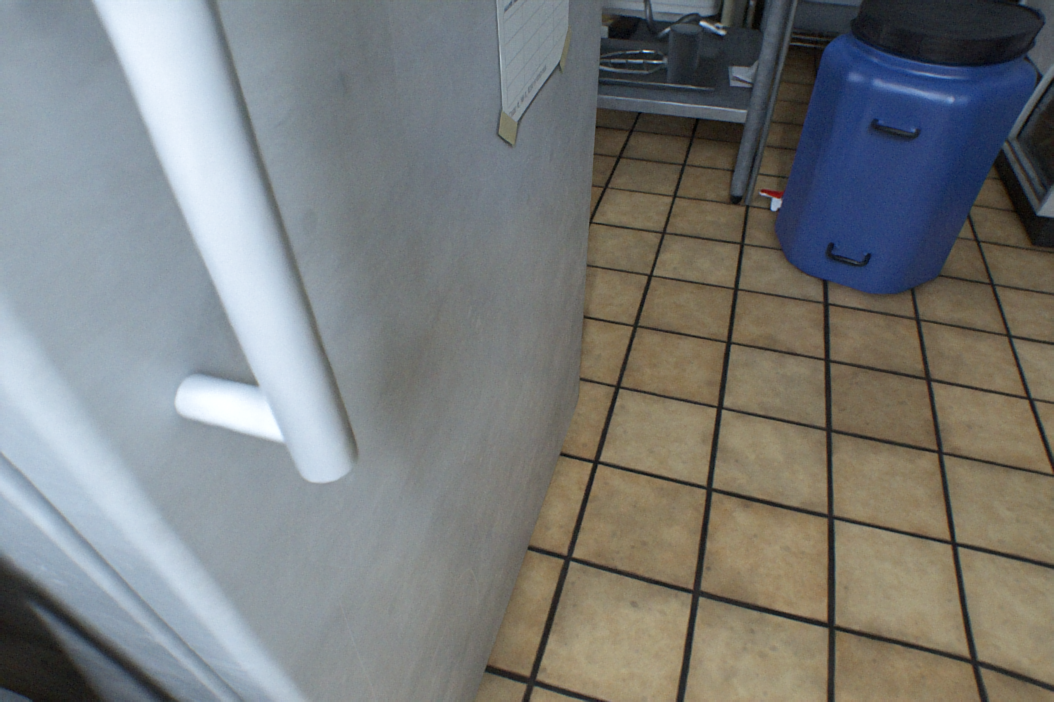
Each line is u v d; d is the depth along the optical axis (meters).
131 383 0.208
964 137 1.246
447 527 0.577
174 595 0.265
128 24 0.122
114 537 0.236
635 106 1.722
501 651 0.944
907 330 1.439
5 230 0.158
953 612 0.968
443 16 0.367
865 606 0.980
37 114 0.160
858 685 0.895
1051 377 1.326
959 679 0.898
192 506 0.248
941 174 1.305
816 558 1.042
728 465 1.179
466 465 0.594
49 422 0.186
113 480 0.210
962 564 1.025
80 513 0.229
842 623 0.962
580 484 1.152
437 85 0.378
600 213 1.817
